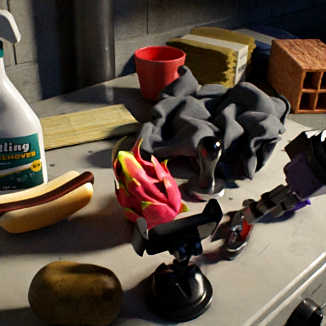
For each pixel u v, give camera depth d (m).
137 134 0.779
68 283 0.458
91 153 0.818
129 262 0.586
